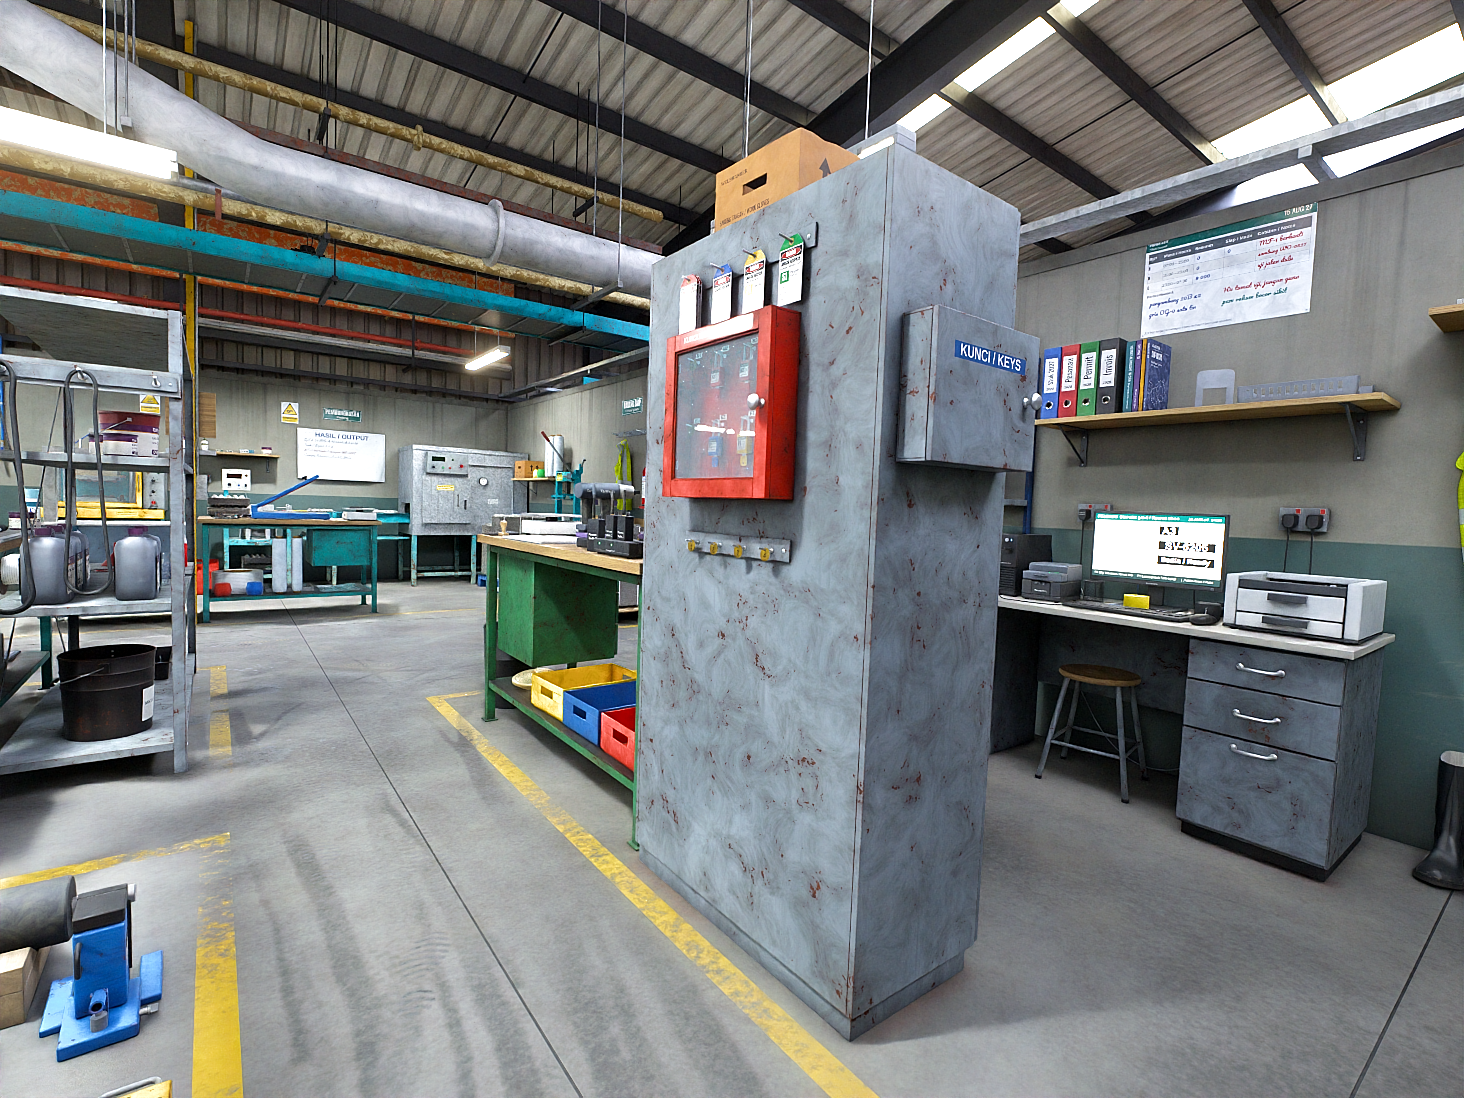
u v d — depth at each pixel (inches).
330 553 239.73
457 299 222.28
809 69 240.76
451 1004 58.19
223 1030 54.32
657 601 78.37
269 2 200.37
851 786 54.72
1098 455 126.71
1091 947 69.07
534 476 327.12
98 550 201.96
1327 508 100.52
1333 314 99.75
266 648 186.23
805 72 242.04
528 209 218.26
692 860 73.06
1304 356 102.49
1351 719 83.87
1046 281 134.30
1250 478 108.05
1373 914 76.49
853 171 54.01
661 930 69.45
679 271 74.16
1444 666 90.91
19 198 161.07
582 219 325.09
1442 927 74.33
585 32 218.90
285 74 225.42
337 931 67.30
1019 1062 54.14
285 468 318.99
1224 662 89.96
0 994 53.17
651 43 218.71
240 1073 50.36
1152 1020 59.16
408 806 95.03
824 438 56.83
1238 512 109.37
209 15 203.16
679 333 71.57
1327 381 91.89
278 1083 49.66
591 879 78.40
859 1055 54.33
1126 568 113.87
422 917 70.10
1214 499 112.00
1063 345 131.74
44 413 269.05
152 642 188.16
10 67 119.04
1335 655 80.13
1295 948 69.89
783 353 57.97
